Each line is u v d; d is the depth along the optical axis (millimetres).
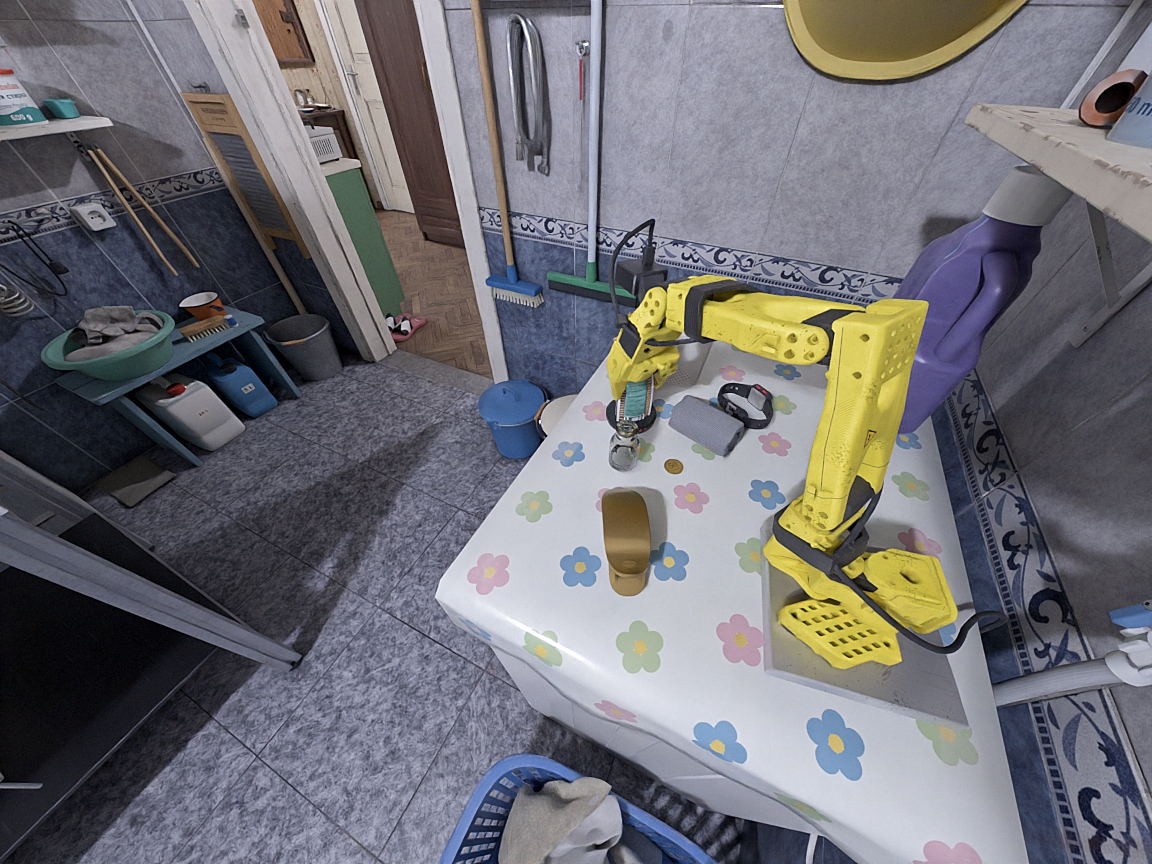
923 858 248
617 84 816
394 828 839
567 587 361
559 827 661
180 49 1230
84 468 1438
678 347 637
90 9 1129
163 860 797
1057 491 398
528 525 406
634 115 841
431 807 862
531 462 466
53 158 1158
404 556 1282
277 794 873
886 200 757
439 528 1356
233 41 1162
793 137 754
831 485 234
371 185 3731
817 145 747
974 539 487
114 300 1372
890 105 671
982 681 309
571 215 1054
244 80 1214
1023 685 316
